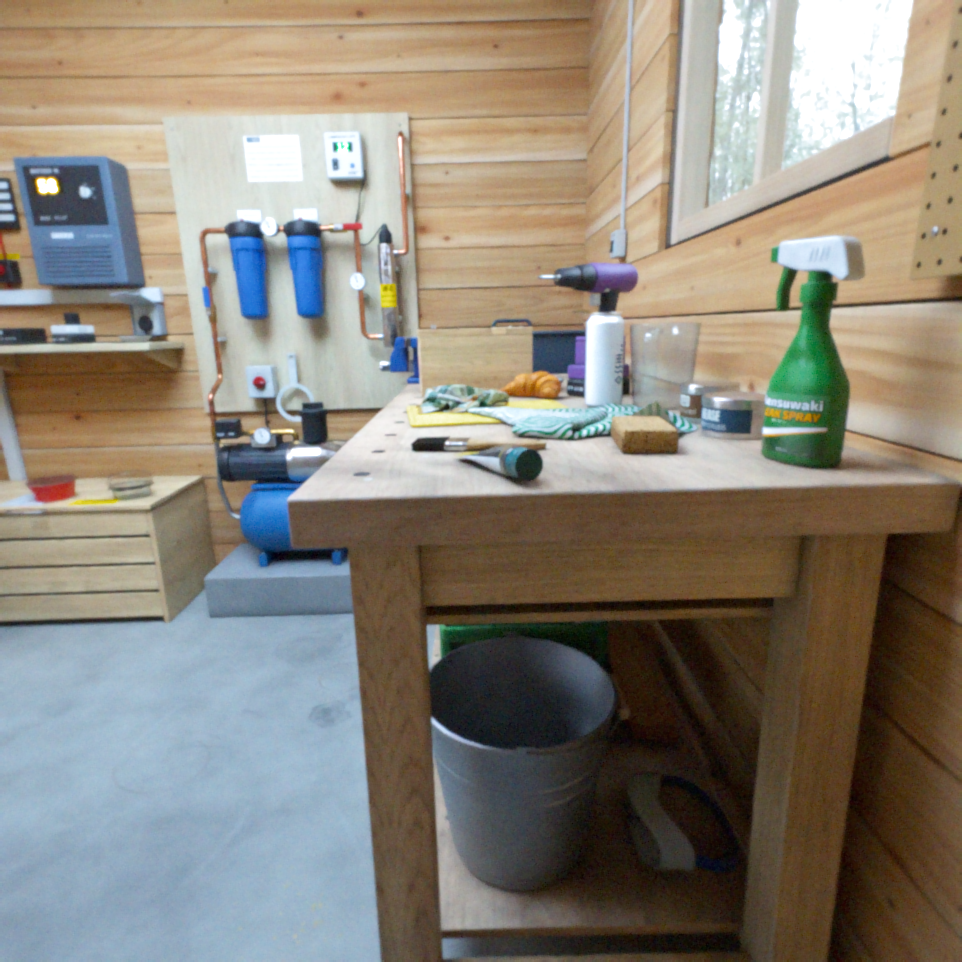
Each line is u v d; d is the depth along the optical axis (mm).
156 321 2326
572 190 2268
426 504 555
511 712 1049
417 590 614
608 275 1205
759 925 760
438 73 2170
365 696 644
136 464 2514
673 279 1323
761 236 925
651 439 694
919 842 632
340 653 1978
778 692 690
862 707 715
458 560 631
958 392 563
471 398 1117
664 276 1383
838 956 786
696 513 559
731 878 877
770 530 564
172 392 2441
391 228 2274
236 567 2303
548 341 1895
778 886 711
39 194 2130
